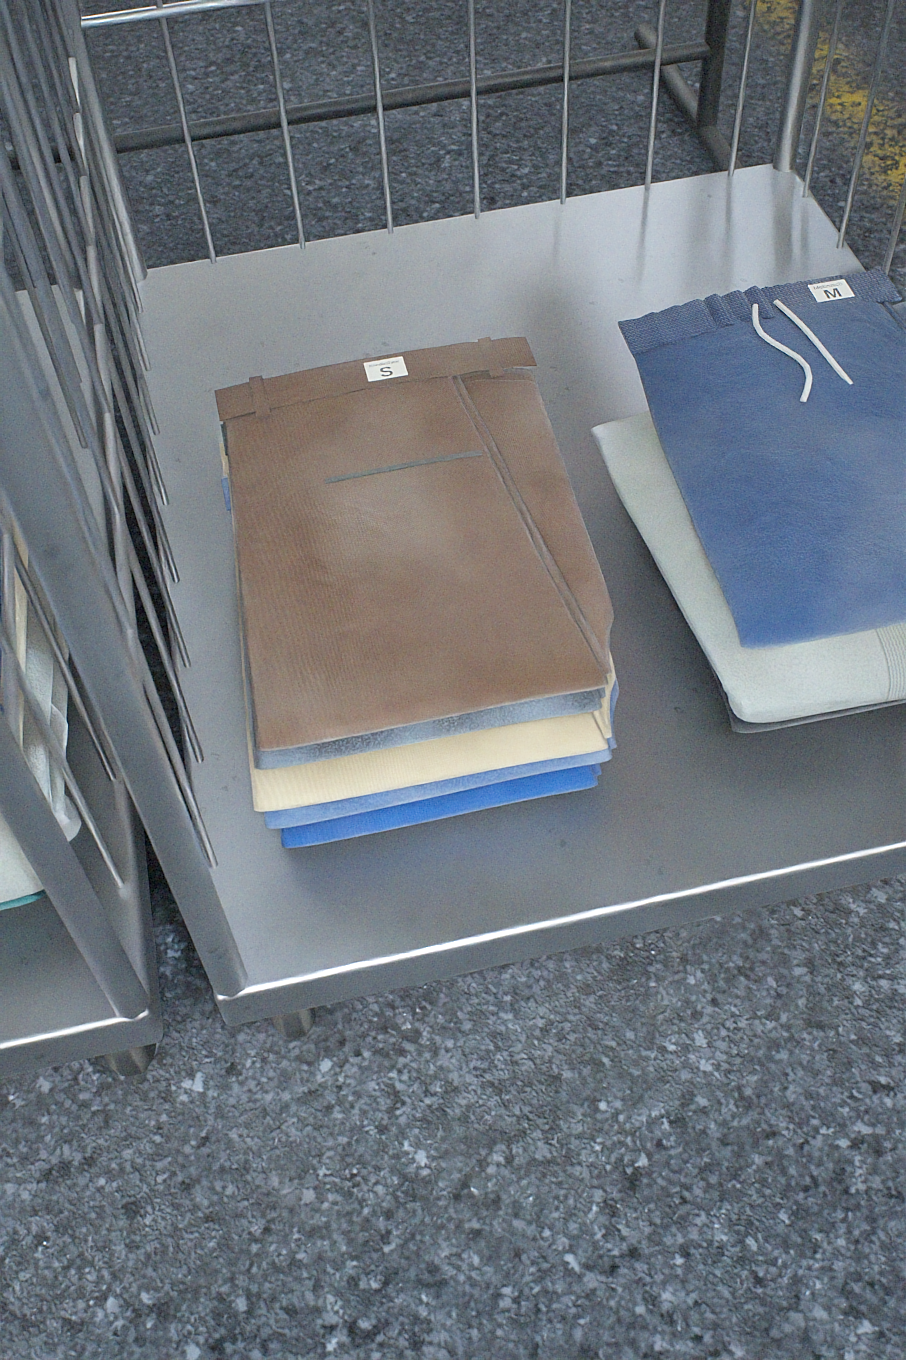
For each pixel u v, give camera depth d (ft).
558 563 2.986
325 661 2.798
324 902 2.964
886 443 3.124
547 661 2.766
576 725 2.901
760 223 4.421
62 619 1.873
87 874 3.034
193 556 3.620
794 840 3.006
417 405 3.275
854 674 2.933
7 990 2.870
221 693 3.332
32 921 2.968
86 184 3.245
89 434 2.392
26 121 3.901
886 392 3.222
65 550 1.769
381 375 3.338
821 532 2.946
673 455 3.203
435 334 4.147
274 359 4.109
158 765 2.179
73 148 3.209
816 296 3.447
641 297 4.212
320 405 3.293
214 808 3.127
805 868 2.969
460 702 2.722
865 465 3.082
